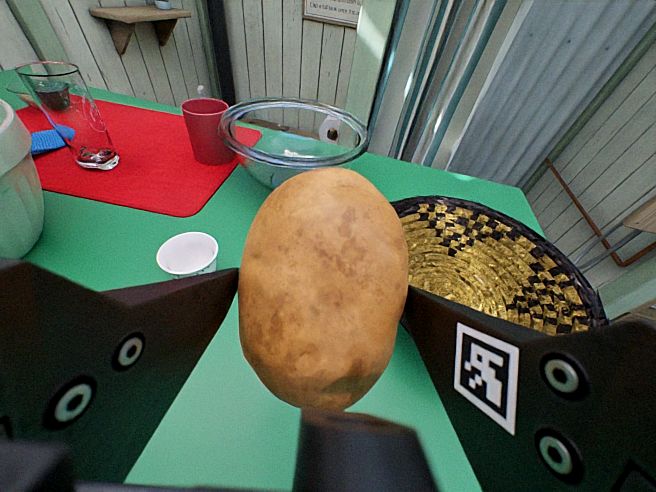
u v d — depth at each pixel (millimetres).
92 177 442
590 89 1173
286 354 87
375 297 89
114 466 56
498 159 1473
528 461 54
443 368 82
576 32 1073
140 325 58
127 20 908
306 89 1507
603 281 922
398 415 252
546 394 51
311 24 1294
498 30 542
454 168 1586
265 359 90
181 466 210
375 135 743
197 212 415
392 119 685
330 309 86
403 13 529
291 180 108
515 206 542
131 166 477
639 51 1031
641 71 1018
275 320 89
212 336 91
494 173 1538
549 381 51
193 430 226
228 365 266
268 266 92
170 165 494
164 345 67
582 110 1233
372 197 101
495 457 62
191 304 76
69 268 321
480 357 68
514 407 58
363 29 556
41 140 493
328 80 1443
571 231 1124
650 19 1000
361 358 86
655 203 648
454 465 231
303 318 87
